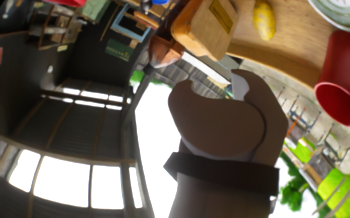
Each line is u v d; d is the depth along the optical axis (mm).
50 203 516
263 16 106
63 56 2010
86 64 2862
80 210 720
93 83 3266
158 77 4331
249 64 2045
